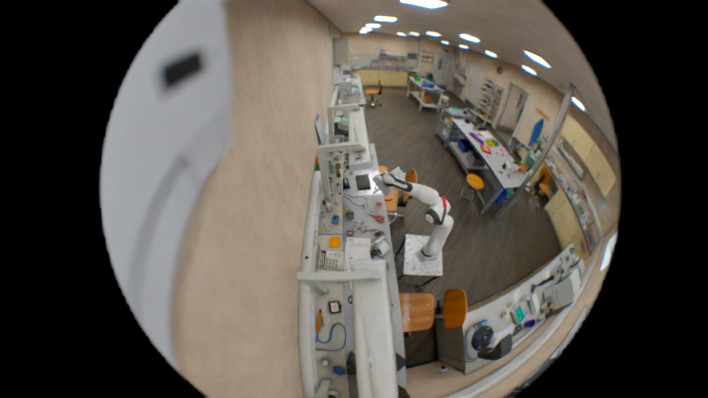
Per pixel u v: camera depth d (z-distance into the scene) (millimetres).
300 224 997
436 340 1341
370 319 509
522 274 1670
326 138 1783
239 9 201
